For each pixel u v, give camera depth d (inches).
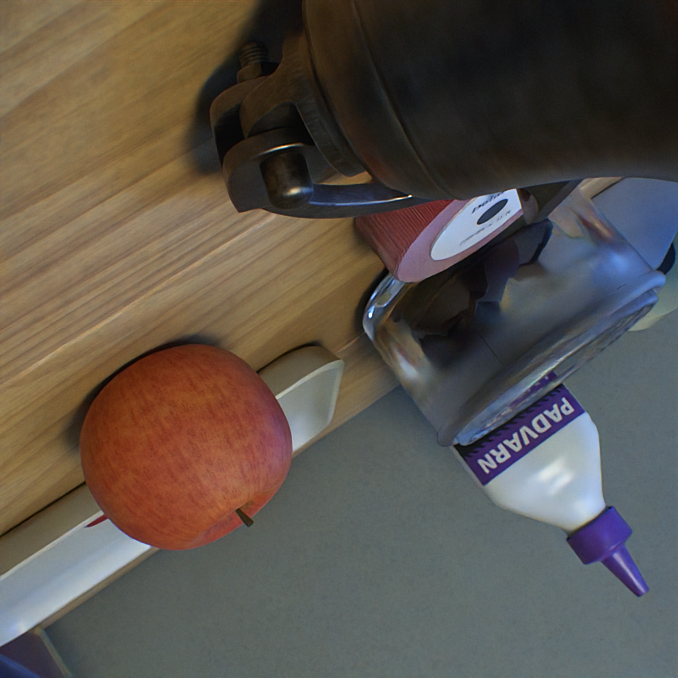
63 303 9.05
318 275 13.08
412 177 6.34
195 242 9.72
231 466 10.73
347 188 9.17
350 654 23.37
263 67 7.07
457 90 5.71
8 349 9.15
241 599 23.69
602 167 6.08
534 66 5.46
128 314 10.21
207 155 8.35
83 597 22.64
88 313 9.57
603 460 24.86
